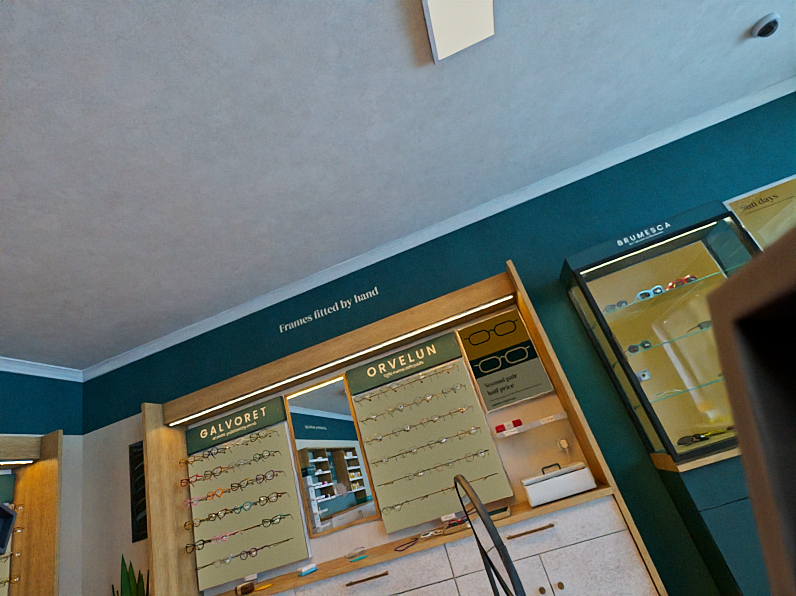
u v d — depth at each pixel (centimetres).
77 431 342.8
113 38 142.9
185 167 199.8
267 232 262.6
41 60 142.5
